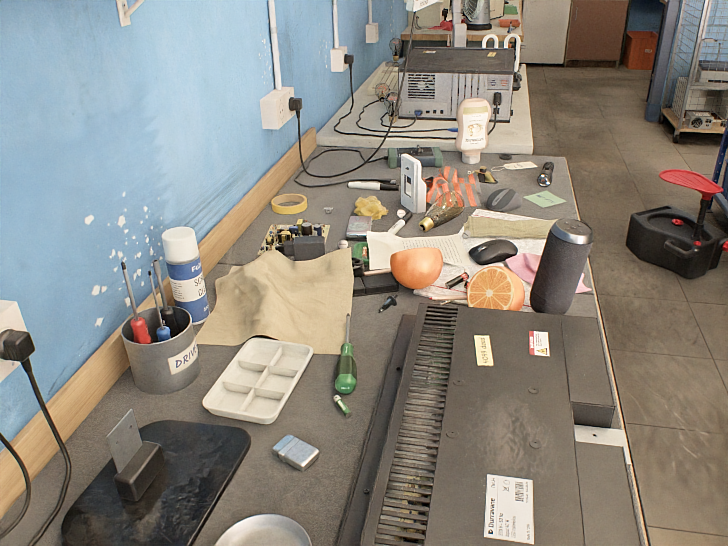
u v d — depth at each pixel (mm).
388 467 713
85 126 889
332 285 1156
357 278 1185
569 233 989
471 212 1484
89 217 915
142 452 766
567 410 784
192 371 951
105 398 930
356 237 1358
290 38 1720
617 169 3947
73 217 880
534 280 1078
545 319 964
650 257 2844
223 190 1374
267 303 1060
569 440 739
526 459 715
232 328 1080
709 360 2227
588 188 3679
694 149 4256
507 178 1672
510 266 1225
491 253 1241
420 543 667
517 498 667
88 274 926
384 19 3041
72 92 854
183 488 761
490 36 2549
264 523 710
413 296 1160
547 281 1041
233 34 1354
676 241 2717
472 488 681
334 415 886
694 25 4457
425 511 658
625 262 2881
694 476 1766
